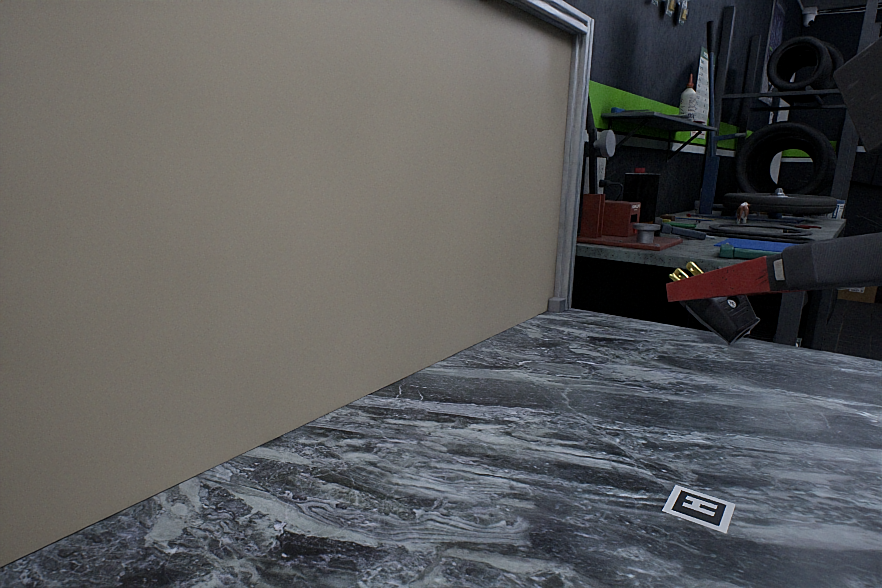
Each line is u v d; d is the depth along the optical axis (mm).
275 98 550
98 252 438
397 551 443
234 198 529
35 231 402
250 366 574
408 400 722
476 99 840
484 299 952
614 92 1893
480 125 860
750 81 3440
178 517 479
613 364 872
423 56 724
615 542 460
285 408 621
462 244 869
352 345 696
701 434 650
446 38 758
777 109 3382
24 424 415
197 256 507
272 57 540
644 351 937
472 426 655
